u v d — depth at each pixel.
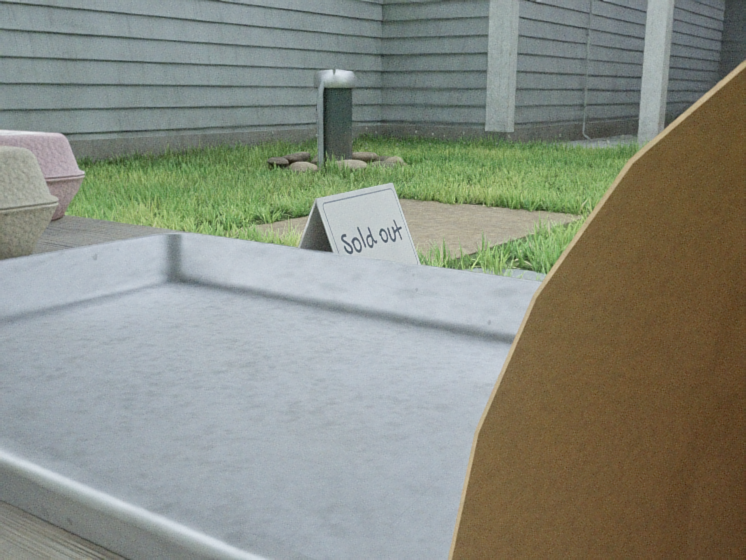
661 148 0.070
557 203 2.701
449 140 5.921
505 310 0.373
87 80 4.097
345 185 3.196
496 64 5.612
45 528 0.211
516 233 2.280
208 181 3.428
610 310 0.087
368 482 0.234
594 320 0.085
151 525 0.166
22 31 3.799
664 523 0.116
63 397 0.296
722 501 0.132
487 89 5.680
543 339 0.080
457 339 0.369
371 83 6.041
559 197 2.831
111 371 0.324
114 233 0.640
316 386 0.309
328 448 0.256
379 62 6.096
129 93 4.320
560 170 3.871
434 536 0.206
